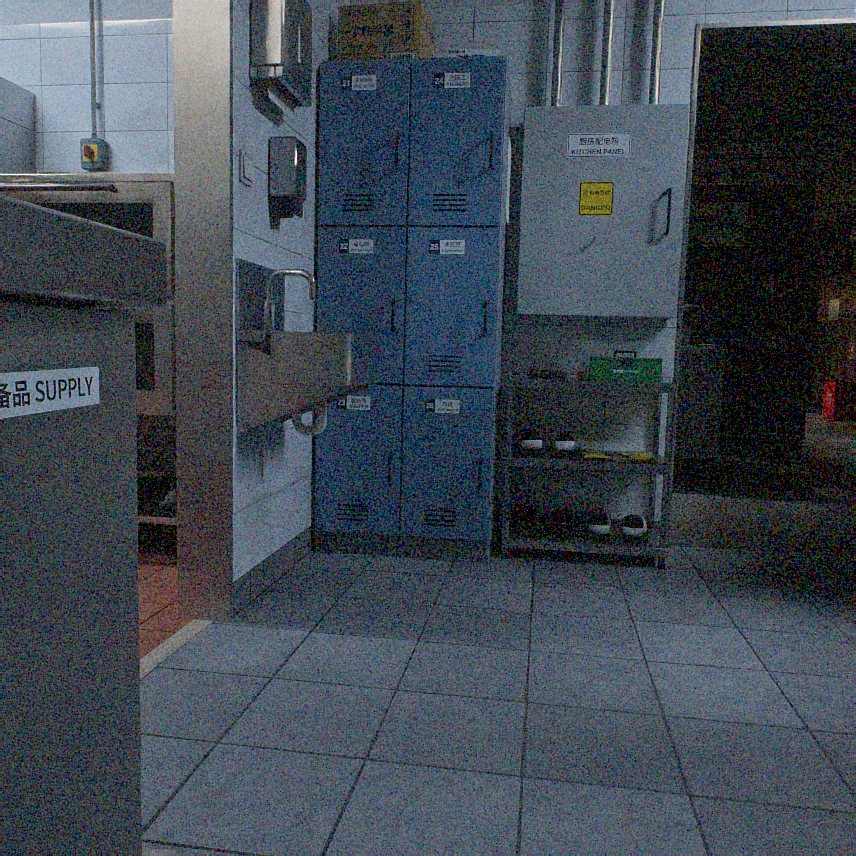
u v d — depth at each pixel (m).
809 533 3.485
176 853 1.060
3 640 0.356
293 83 2.214
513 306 3.151
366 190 2.742
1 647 0.355
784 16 2.885
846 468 5.654
